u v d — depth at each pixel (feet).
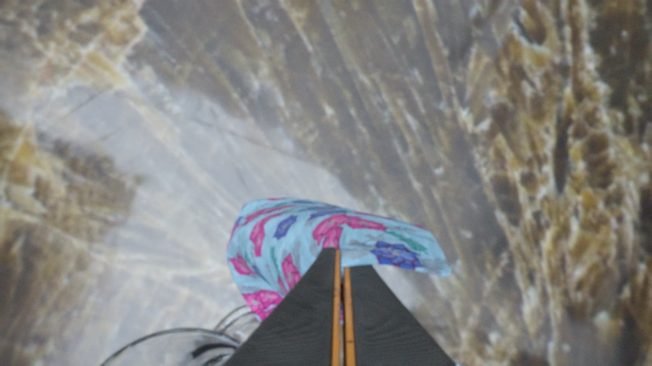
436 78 1.033
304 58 1.033
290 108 1.005
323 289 0.295
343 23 1.056
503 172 0.988
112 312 0.898
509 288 0.933
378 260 0.347
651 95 1.040
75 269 0.914
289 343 0.225
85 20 1.036
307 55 1.035
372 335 0.236
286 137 0.990
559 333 0.916
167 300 0.906
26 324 0.888
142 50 1.025
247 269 0.822
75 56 1.016
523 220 0.965
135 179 0.958
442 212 0.964
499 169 0.989
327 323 0.249
